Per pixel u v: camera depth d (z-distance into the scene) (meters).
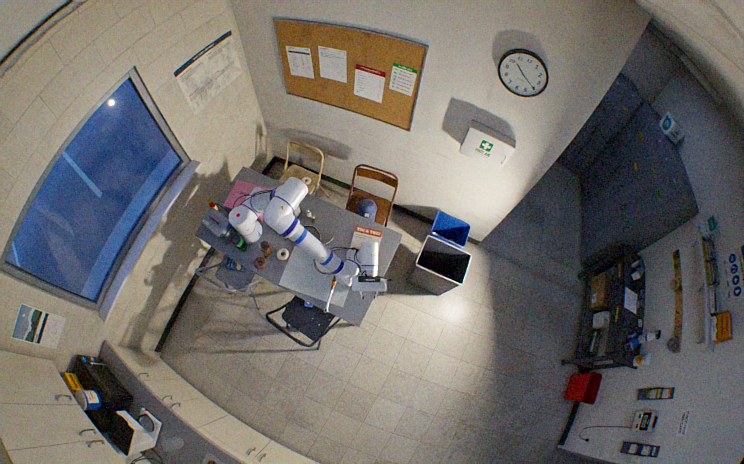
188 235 2.307
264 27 1.614
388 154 2.337
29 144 0.609
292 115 2.435
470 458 1.852
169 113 1.551
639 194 1.787
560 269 2.714
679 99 1.253
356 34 1.436
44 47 0.453
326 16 1.390
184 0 1.100
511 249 2.836
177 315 2.472
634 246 1.945
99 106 0.998
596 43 0.725
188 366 2.248
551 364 2.230
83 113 0.895
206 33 1.450
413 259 2.795
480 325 2.485
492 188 2.053
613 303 1.794
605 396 1.550
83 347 1.243
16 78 0.381
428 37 1.267
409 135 2.032
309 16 1.426
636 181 1.870
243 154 2.642
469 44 1.183
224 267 2.266
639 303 1.570
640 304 1.579
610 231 2.239
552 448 1.745
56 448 0.380
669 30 0.311
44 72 0.528
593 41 0.729
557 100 1.148
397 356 2.380
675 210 1.256
